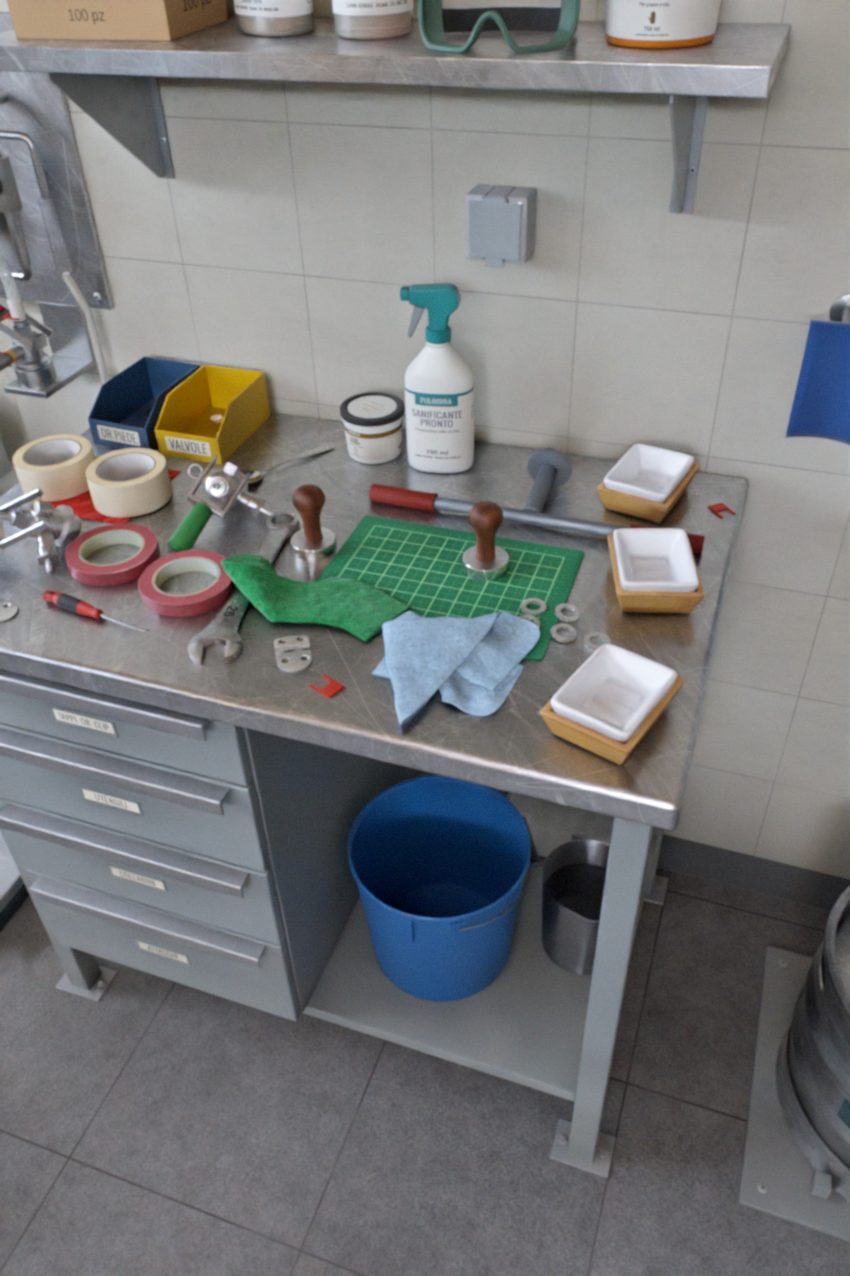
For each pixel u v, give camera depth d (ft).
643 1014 5.620
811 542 4.651
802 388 3.958
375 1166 5.030
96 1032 5.646
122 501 4.381
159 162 4.549
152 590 3.900
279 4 3.520
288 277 4.737
